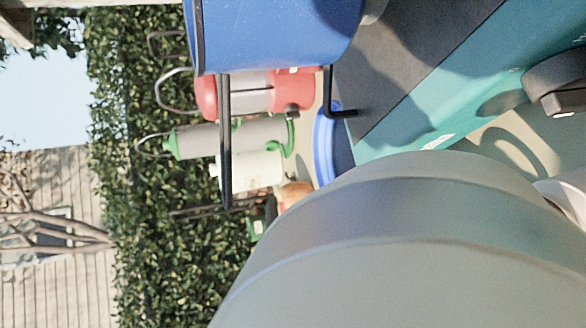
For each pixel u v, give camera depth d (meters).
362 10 0.254
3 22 2.901
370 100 0.334
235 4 0.224
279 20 0.239
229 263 2.999
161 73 3.340
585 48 0.182
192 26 0.340
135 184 3.046
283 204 0.749
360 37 0.336
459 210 0.055
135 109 3.200
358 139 0.367
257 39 0.246
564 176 0.173
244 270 0.067
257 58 0.264
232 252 3.027
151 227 2.957
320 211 0.065
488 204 0.057
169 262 2.911
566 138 0.249
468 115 0.256
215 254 2.969
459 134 0.300
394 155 0.115
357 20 0.255
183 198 3.070
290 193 0.746
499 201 0.059
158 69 3.328
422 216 0.053
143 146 3.019
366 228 0.053
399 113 0.296
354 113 0.361
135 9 3.369
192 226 3.022
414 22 0.260
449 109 0.244
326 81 0.340
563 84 0.185
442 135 0.292
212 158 3.178
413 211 0.055
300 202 0.076
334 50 0.275
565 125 0.248
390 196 0.061
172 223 2.934
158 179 3.073
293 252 0.056
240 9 0.227
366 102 0.342
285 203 0.745
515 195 0.063
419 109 0.271
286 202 0.744
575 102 0.188
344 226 0.056
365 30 0.326
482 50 0.209
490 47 0.203
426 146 0.313
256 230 2.529
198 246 2.900
